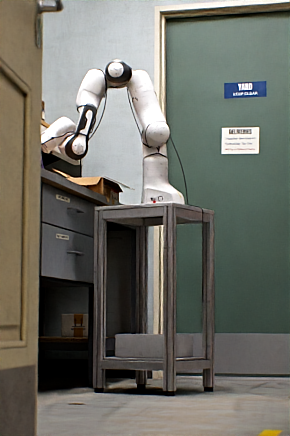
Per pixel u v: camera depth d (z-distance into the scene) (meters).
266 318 5.638
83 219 4.664
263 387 4.864
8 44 2.113
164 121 4.522
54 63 5.978
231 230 5.733
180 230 5.801
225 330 5.684
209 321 4.547
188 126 5.852
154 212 4.339
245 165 5.752
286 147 5.708
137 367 4.312
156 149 4.602
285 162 5.701
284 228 5.665
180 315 5.752
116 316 5.736
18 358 2.177
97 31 5.936
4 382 2.054
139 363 4.309
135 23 5.886
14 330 2.201
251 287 5.674
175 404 3.783
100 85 4.582
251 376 5.625
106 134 5.859
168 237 4.290
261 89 5.774
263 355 5.620
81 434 2.724
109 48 5.908
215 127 5.815
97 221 4.483
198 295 5.739
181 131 5.859
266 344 5.622
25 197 2.279
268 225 5.687
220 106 5.820
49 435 2.696
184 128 5.857
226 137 5.793
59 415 3.298
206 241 4.599
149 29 5.863
